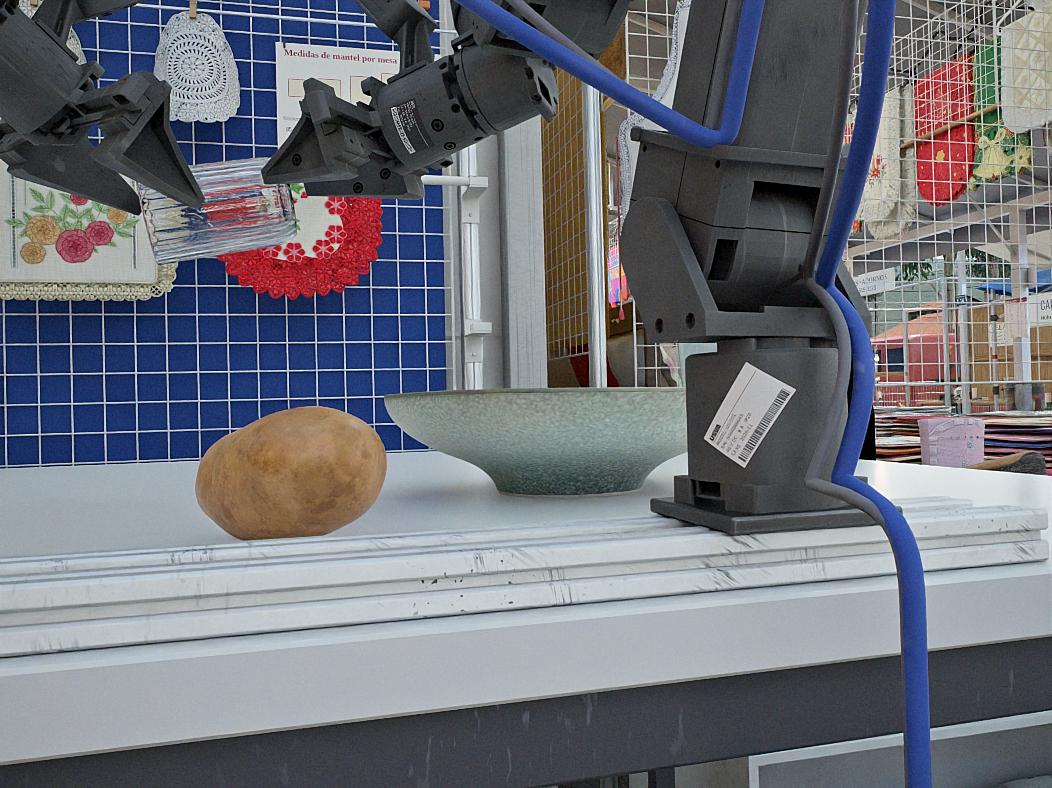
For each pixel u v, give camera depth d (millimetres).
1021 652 336
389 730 270
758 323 319
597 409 532
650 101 302
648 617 283
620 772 290
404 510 566
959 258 8750
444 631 265
